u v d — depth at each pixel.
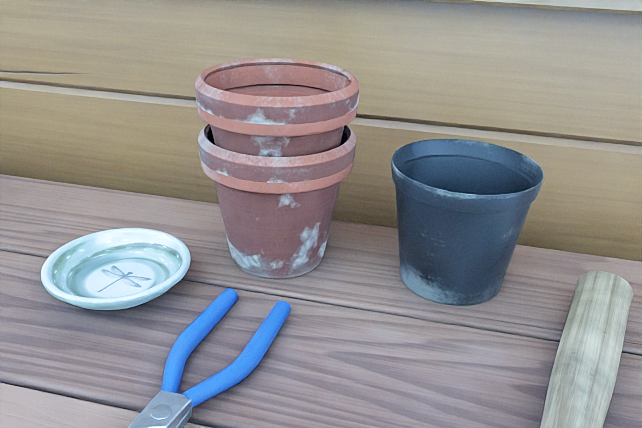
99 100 0.587
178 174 0.602
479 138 0.518
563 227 0.534
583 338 0.354
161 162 0.601
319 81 0.460
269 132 0.380
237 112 0.378
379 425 0.328
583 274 0.428
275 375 0.360
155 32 0.545
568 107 0.490
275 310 0.398
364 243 0.503
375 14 0.495
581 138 0.501
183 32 0.539
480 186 0.466
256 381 0.355
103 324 0.398
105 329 0.394
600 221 0.524
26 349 0.374
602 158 0.501
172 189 0.611
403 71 0.509
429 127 0.527
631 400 0.351
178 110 0.572
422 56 0.500
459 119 0.515
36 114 0.611
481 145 0.460
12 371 0.357
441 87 0.507
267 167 0.389
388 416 0.334
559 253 0.498
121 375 0.357
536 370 0.371
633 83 0.472
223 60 0.541
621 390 0.358
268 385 0.353
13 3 0.565
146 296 0.390
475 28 0.482
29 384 0.351
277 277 0.449
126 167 0.613
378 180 0.555
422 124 0.529
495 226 0.392
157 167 0.604
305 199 0.414
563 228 0.534
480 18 0.478
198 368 0.364
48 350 0.374
